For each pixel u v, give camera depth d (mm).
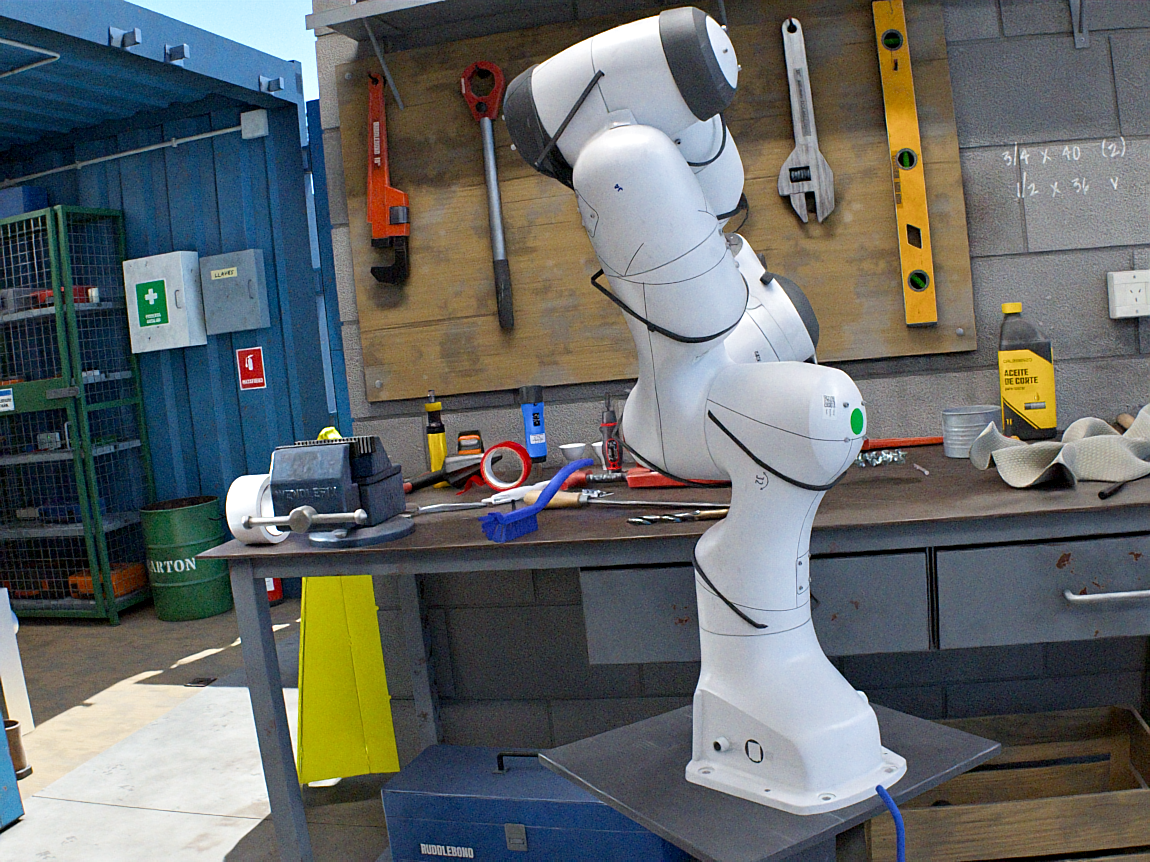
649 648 1460
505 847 1779
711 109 926
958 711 2029
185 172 4988
